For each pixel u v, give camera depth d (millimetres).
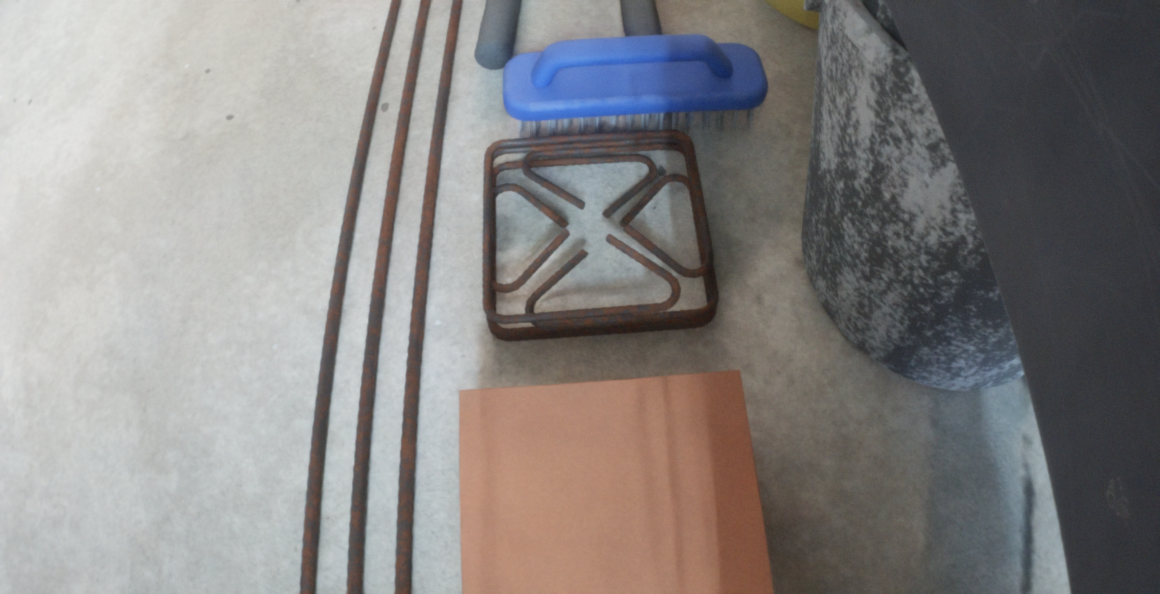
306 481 462
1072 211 104
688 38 560
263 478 462
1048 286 113
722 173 586
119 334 518
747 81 575
